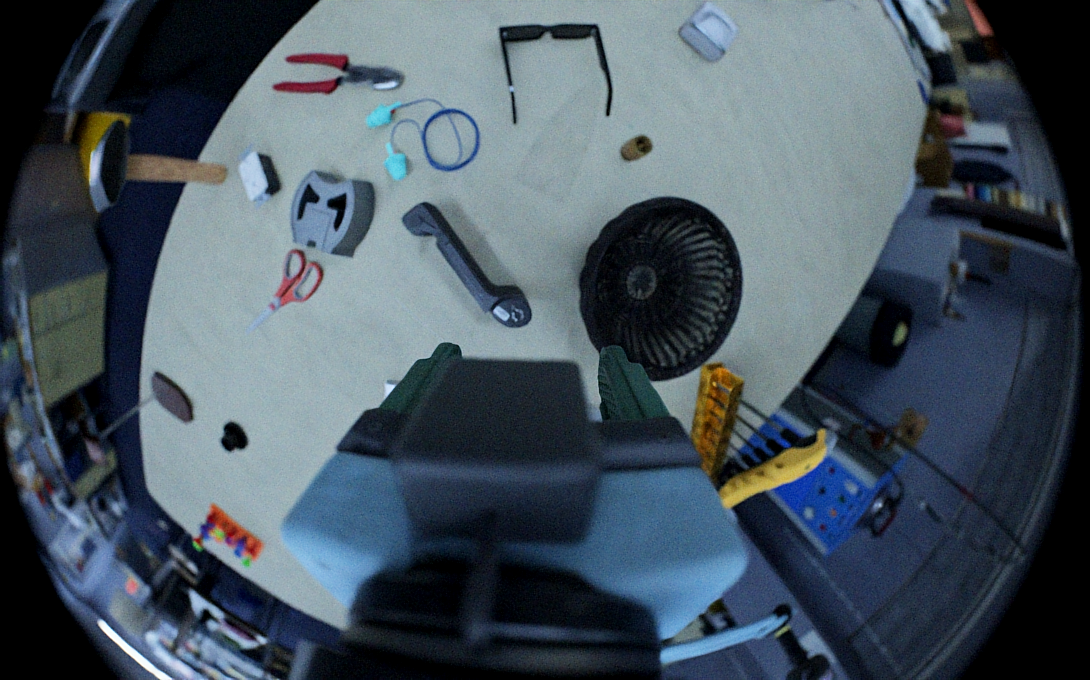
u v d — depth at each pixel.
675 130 0.390
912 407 0.962
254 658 2.080
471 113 0.350
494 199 0.394
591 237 0.429
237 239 0.338
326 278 0.389
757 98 0.379
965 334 0.718
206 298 0.351
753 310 0.509
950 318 0.868
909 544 0.552
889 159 0.446
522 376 0.062
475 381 0.059
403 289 0.414
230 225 0.328
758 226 0.457
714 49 0.315
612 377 0.128
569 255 0.433
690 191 0.424
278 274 0.372
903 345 1.147
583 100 0.363
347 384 0.443
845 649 0.447
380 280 0.404
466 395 0.054
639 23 0.322
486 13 0.295
